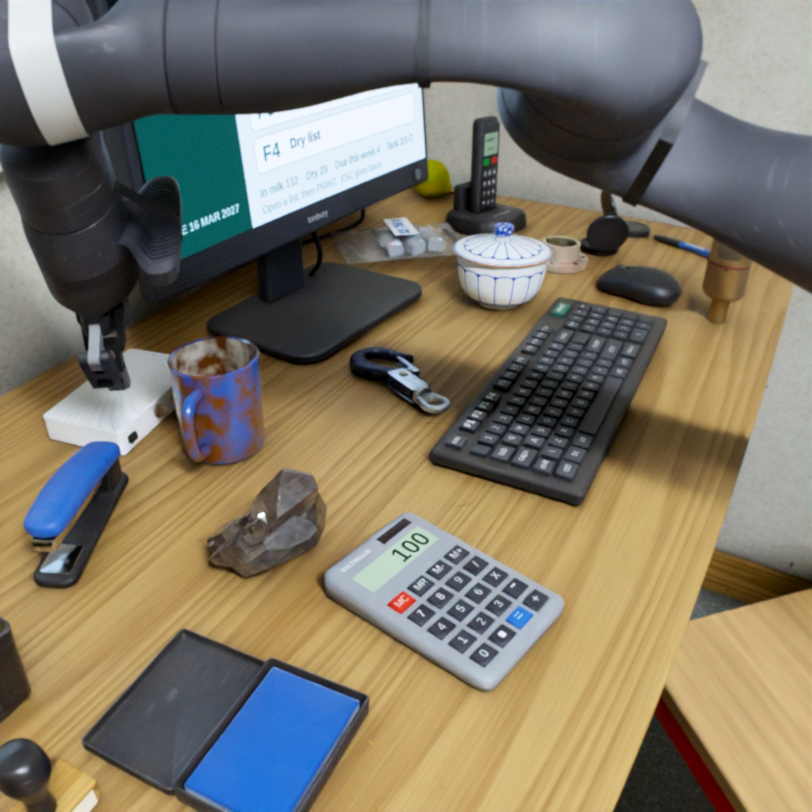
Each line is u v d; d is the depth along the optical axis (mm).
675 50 324
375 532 611
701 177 390
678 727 580
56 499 570
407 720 462
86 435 726
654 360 823
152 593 567
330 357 864
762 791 504
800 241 366
